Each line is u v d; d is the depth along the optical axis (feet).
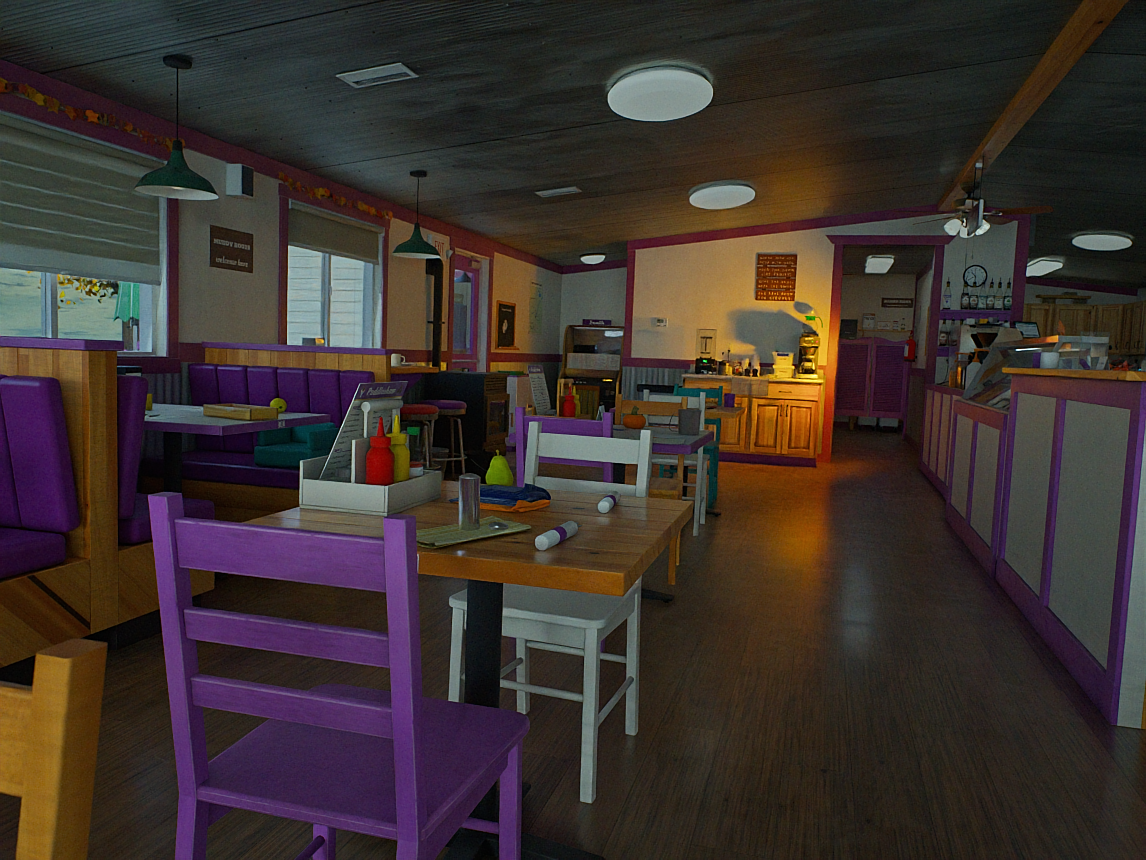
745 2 12.244
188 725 4.023
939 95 17.319
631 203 25.780
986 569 15.534
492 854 6.156
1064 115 18.701
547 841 6.213
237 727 8.145
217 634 3.906
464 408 22.094
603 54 13.784
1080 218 29.156
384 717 3.752
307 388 15.525
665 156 20.509
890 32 13.795
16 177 12.696
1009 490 14.620
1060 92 17.310
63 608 9.159
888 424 46.665
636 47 13.562
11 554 8.543
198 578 11.151
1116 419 9.592
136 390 9.997
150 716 8.307
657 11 12.291
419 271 25.189
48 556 8.956
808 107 17.485
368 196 22.061
